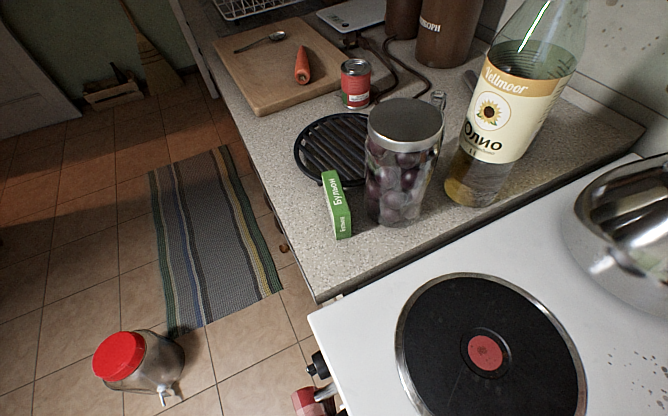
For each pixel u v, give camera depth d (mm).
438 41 594
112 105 2224
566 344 320
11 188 1796
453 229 406
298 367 1094
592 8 469
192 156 1833
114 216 1599
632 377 301
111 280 1369
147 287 1334
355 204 438
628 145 484
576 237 365
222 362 1124
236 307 1241
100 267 1415
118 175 1791
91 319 1265
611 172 360
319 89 597
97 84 2142
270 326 1191
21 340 1233
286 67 648
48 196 1729
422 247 403
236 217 1524
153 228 1527
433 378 308
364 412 302
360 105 567
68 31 1962
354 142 497
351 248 395
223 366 1115
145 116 2143
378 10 800
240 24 869
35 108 2042
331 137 531
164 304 1280
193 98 2236
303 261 389
